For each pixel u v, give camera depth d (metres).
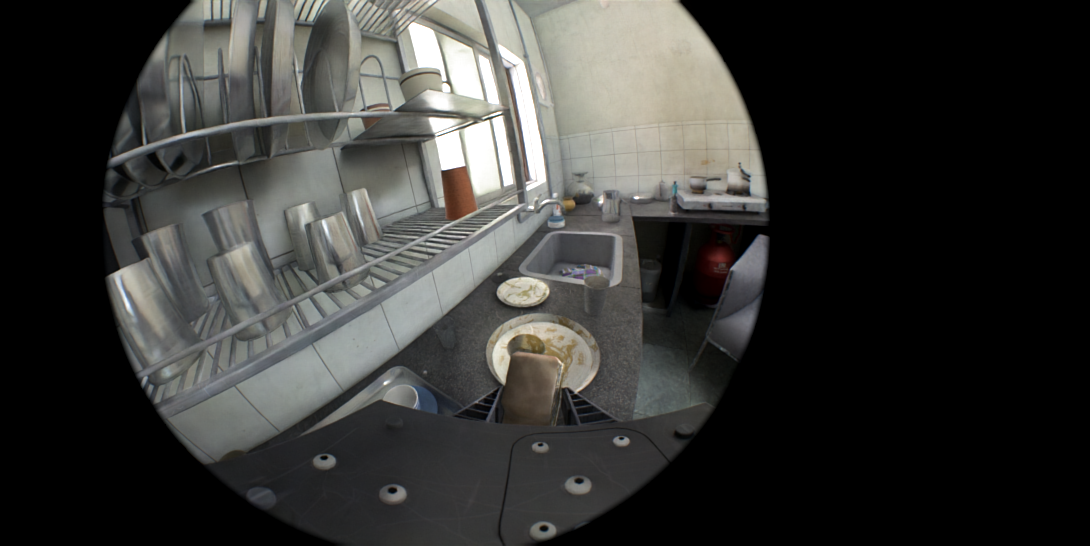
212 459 0.195
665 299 1.178
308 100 0.352
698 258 0.981
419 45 0.685
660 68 0.957
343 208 0.377
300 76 0.367
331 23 0.251
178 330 0.111
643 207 1.214
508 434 0.050
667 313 1.078
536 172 1.477
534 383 0.097
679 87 0.911
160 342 0.089
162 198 0.212
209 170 0.224
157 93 0.081
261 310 0.155
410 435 0.052
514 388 0.101
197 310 0.194
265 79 0.279
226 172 0.292
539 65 1.495
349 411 0.395
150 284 0.096
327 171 0.433
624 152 1.420
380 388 0.459
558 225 1.245
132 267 0.082
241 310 0.144
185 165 0.160
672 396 0.602
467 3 0.772
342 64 0.249
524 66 1.234
